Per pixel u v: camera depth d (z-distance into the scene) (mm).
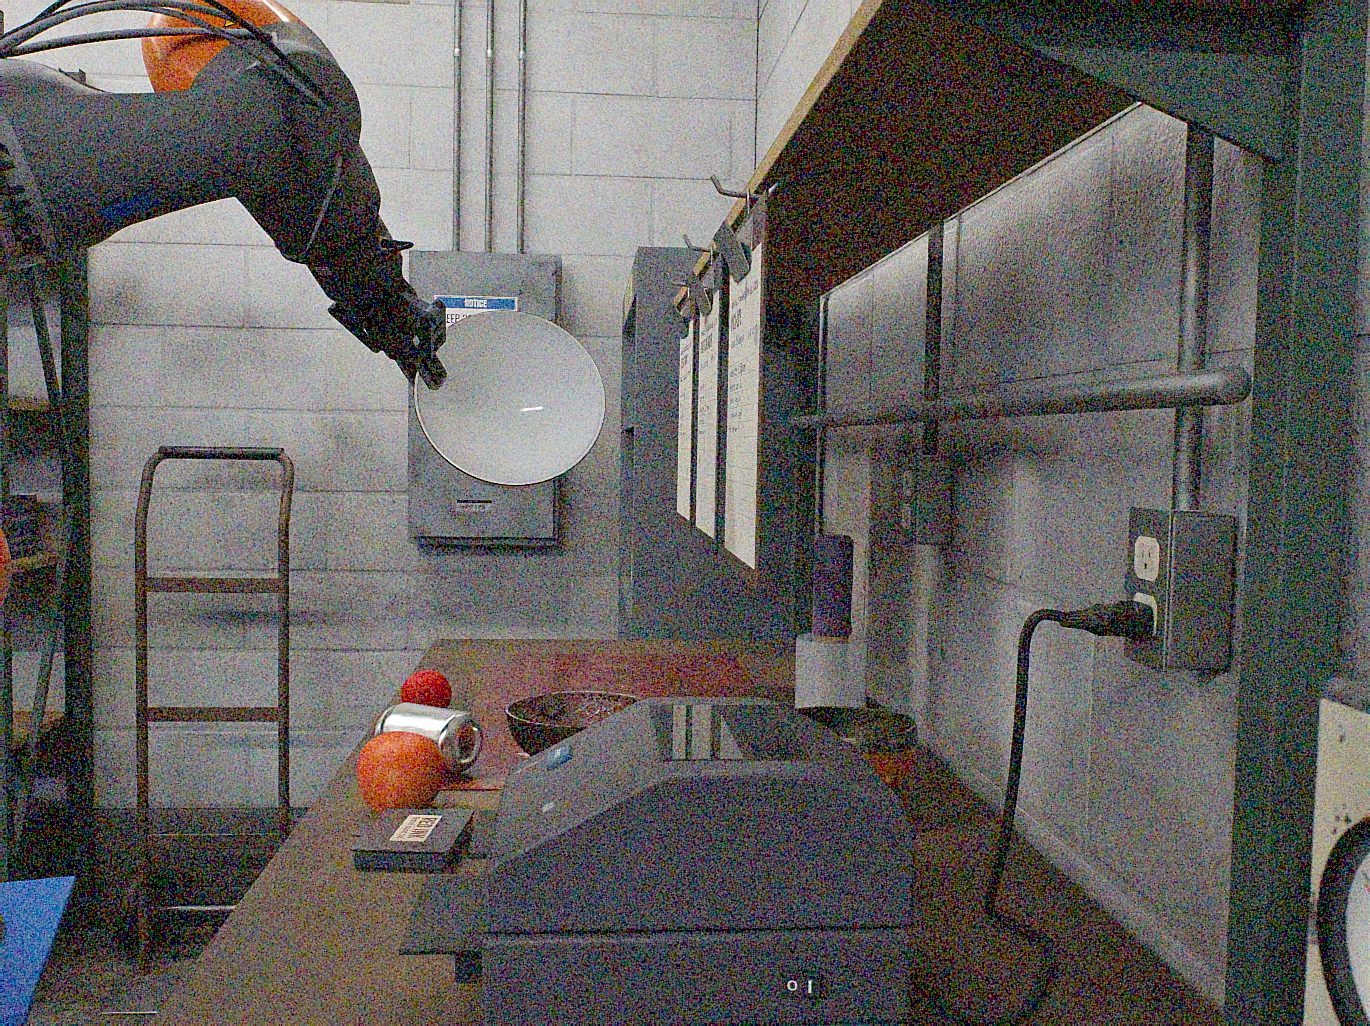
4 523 2521
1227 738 786
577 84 3002
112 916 3032
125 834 3023
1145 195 914
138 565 2701
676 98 3027
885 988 679
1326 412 640
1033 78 764
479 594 3058
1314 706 649
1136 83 636
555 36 2991
